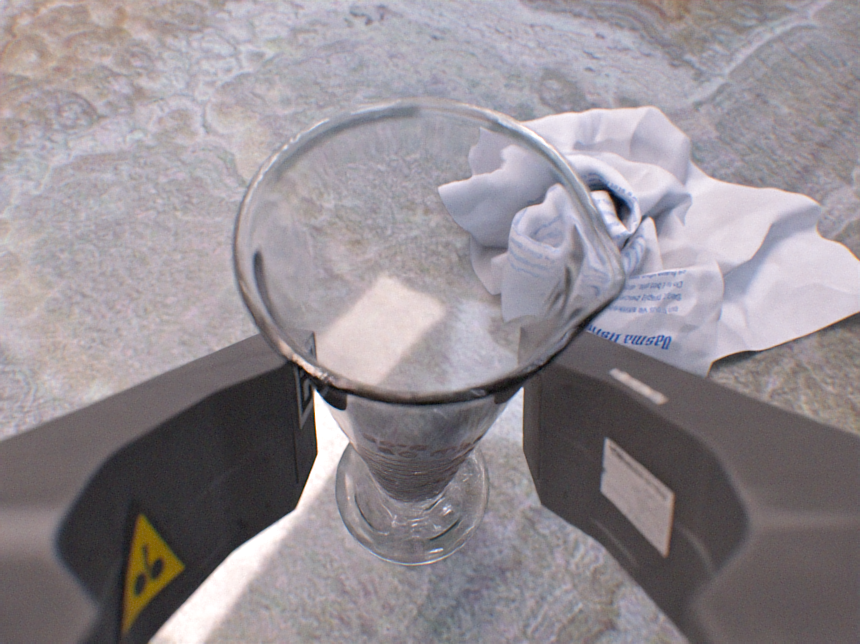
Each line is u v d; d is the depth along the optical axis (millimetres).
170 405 77
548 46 331
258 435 90
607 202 213
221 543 85
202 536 81
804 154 298
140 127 295
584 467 88
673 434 69
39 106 300
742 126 306
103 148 288
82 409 77
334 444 224
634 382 81
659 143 278
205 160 286
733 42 336
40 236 264
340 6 342
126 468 67
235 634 194
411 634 196
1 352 238
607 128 280
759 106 313
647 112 278
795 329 251
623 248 255
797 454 60
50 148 287
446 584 203
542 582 204
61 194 275
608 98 313
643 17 344
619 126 278
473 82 316
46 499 56
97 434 69
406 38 330
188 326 245
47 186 276
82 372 235
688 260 241
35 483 58
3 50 318
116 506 65
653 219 264
